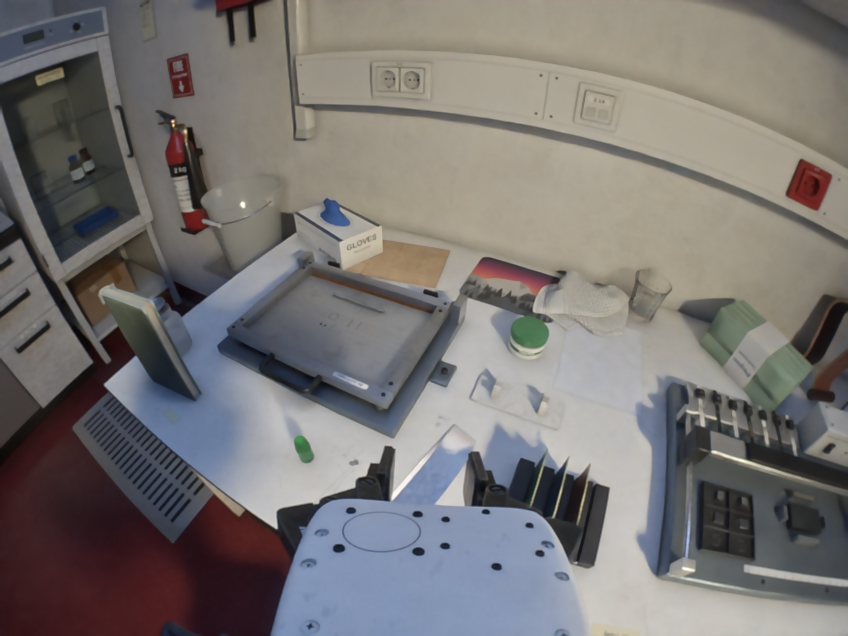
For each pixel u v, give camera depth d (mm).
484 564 102
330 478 482
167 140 1239
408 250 931
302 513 152
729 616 281
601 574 367
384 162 917
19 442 1114
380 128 860
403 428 548
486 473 187
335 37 745
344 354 613
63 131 1326
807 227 498
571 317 736
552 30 559
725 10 371
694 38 437
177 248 1696
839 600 210
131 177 1364
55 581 741
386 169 928
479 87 636
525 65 573
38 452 1117
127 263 1989
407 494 193
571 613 80
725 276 667
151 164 1386
